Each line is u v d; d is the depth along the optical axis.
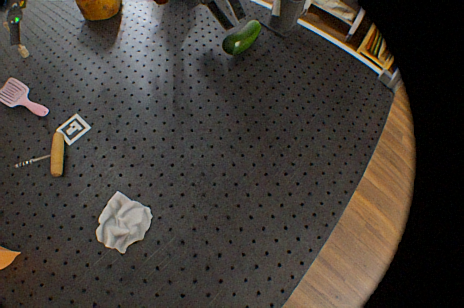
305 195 0.327
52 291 0.271
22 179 0.348
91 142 0.378
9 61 0.497
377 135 0.374
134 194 0.334
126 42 0.504
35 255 0.293
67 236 0.306
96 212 0.322
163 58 0.472
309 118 0.393
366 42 1.686
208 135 0.380
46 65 0.478
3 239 0.302
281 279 0.275
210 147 0.376
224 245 0.298
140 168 0.354
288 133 0.378
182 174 0.354
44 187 0.341
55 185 0.343
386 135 1.312
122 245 0.294
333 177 0.339
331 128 0.382
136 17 0.554
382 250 0.982
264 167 0.350
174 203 0.326
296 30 0.520
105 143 0.376
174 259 0.291
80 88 0.438
